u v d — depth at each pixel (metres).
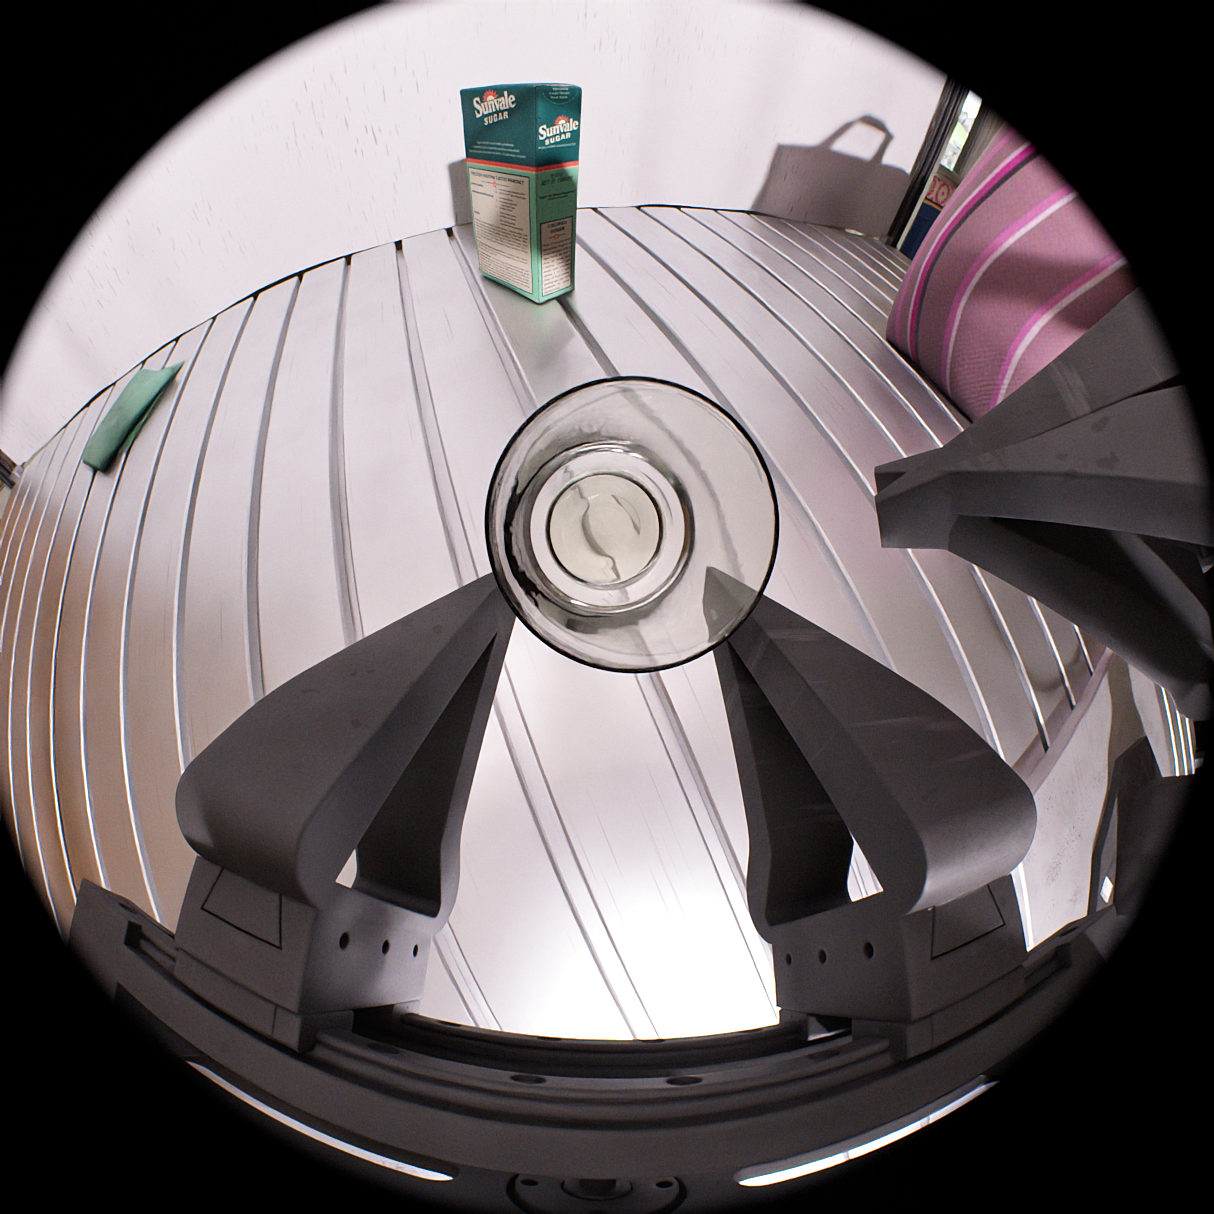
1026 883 0.124
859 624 0.209
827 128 0.300
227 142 0.146
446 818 0.064
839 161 0.355
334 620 0.184
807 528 0.229
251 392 0.247
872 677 0.052
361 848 0.062
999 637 0.201
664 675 0.184
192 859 0.128
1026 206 0.103
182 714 0.161
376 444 0.226
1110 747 0.153
